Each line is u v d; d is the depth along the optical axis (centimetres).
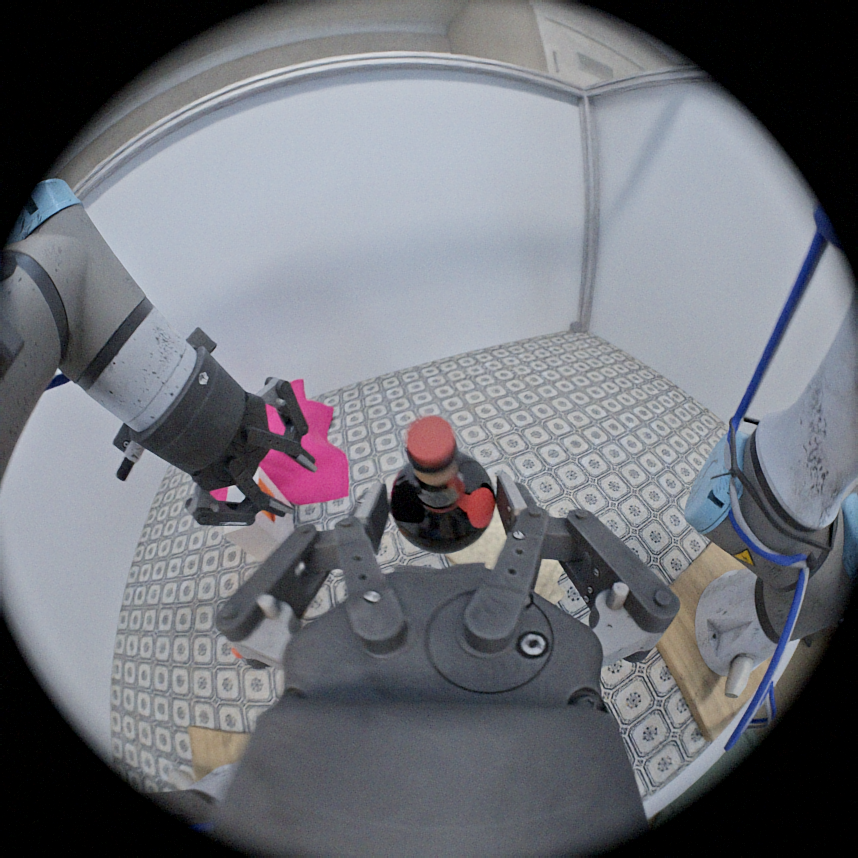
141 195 21.6
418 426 7.0
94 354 6.2
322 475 44.0
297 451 23.3
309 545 9.7
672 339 45.1
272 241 39.8
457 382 59.1
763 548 7.9
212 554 34.0
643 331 52.8
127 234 24.8
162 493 46.1
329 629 5.8
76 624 13.4
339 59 17.0
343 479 42.8
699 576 19.5
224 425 13.7
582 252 57.9
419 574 7.8
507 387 55.2
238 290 43.2
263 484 32.7
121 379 7.8
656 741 9.3
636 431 40.4
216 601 28.0
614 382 51.7
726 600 13.5
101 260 5.1
